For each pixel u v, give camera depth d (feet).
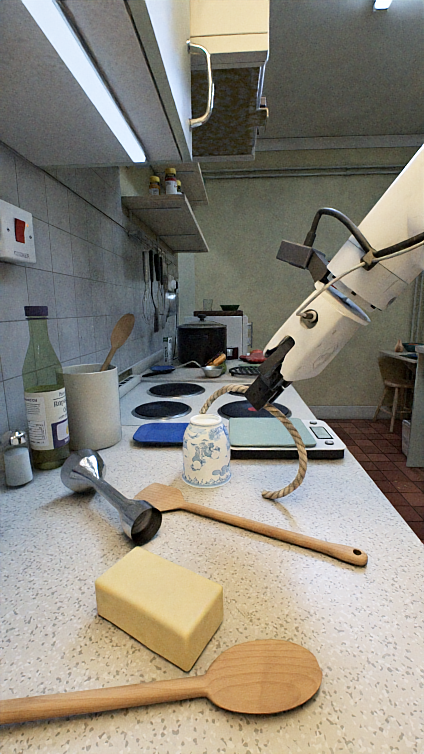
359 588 1.059
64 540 1.297
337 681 0.791
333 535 1.312
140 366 4.620
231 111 2.792
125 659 0.848
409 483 7.457
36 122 1.700
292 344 1.257
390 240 1.037
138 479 1.764
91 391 2.049
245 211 10.836
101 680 0.799
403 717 0.716
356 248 1.106
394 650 0.862
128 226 4.158
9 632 0.920
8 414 1.954
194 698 0.760
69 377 2.019
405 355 9.788
